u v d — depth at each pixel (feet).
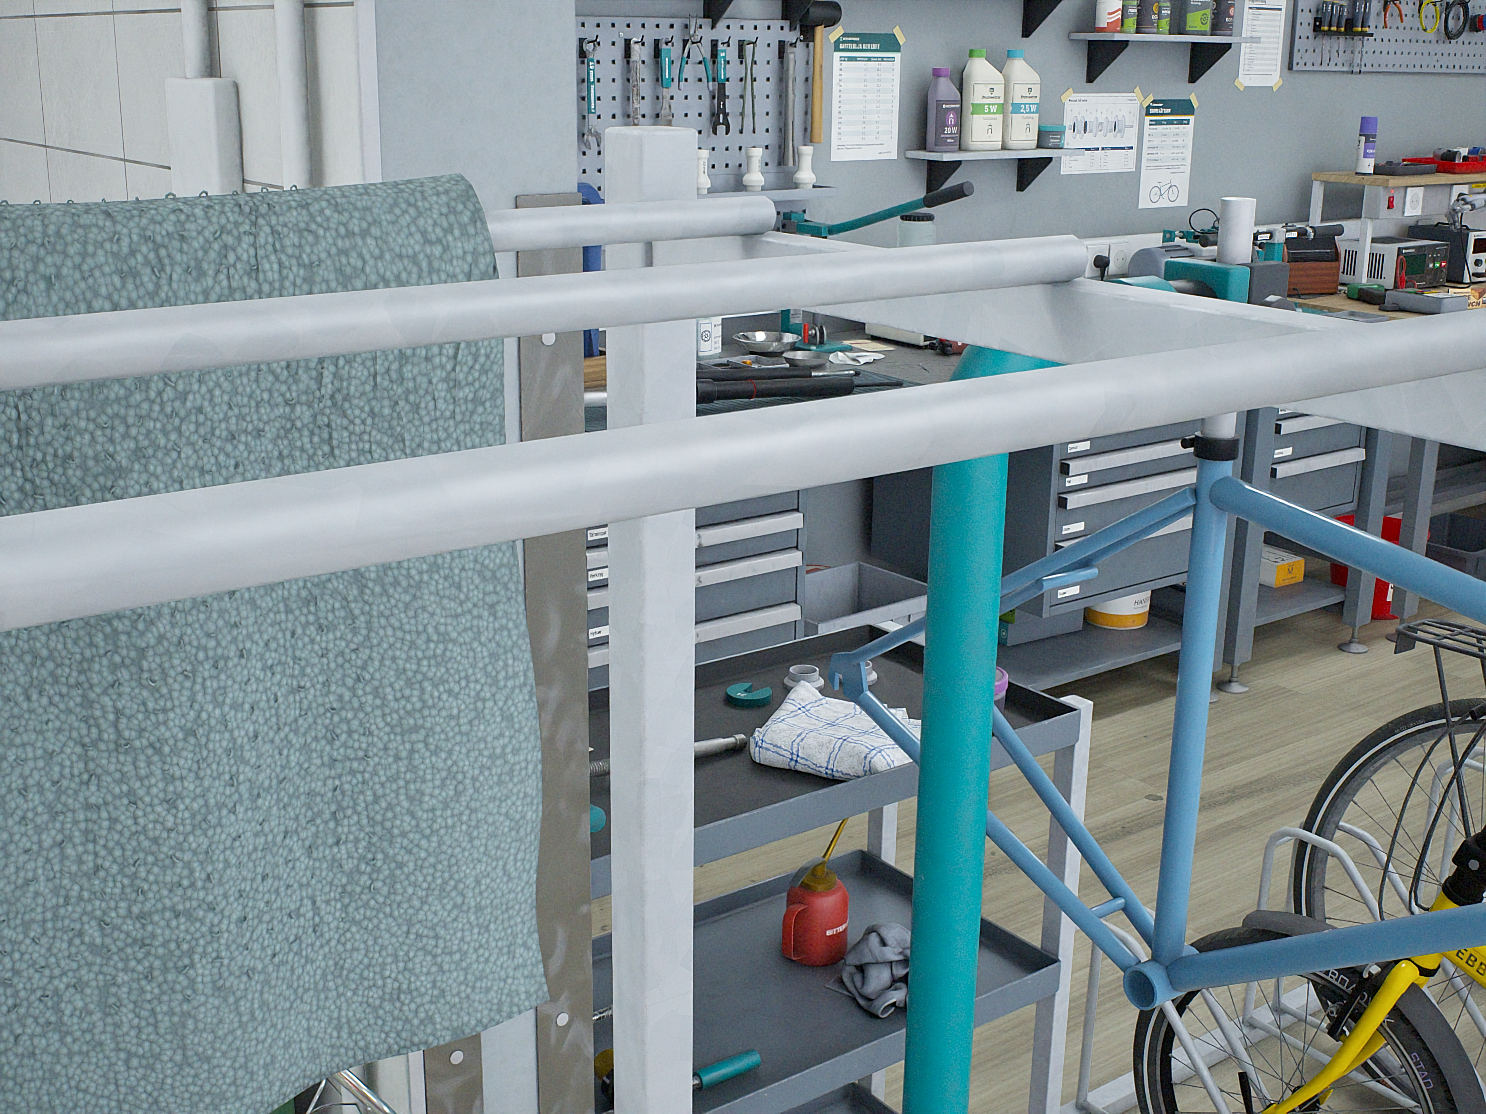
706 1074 5.744
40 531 0.563
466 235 1.524
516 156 3.082
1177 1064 8.960
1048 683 13.201
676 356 1.969
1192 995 7.663
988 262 1.370
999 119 13.977
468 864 1.661
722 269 1.226
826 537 14.408
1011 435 0.815
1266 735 13.544
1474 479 20.402
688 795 2.139
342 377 1.468
